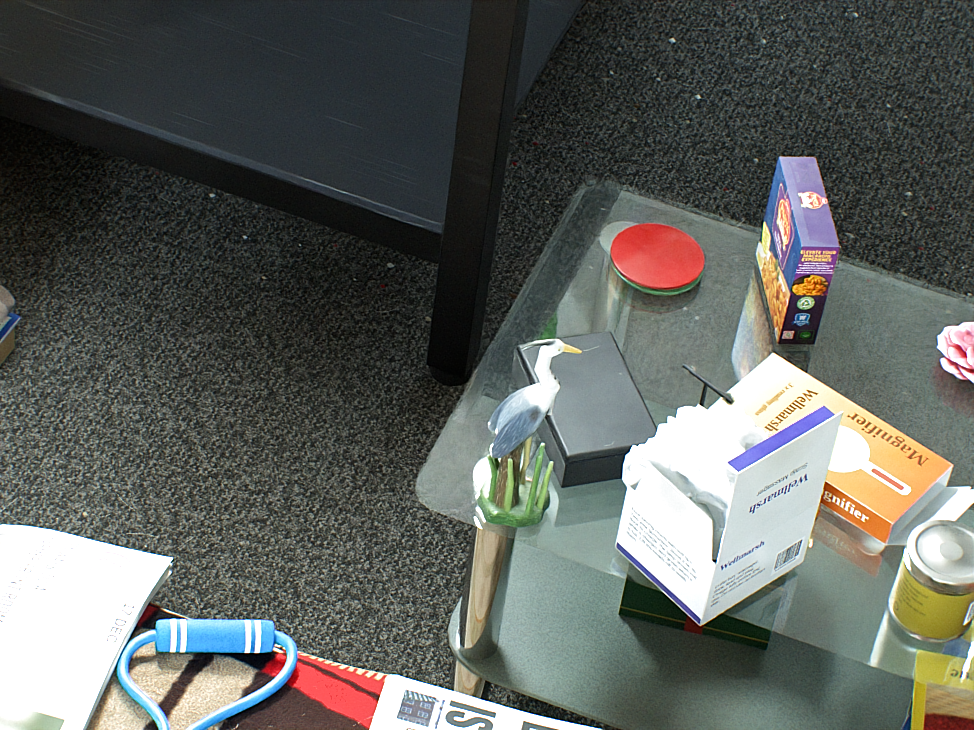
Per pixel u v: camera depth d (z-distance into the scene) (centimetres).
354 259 327.7
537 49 321.9
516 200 338.3
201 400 308.5
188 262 324.3
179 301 319.5
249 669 222.3
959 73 365.8
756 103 356.8
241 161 303.2
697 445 231.6
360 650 285.4
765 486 231.4
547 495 247.1
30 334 313.1
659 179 343.9
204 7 321.0
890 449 253.6
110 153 336.7
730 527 231.5
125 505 296.2
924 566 236.8
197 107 308.0
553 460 251.0
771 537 238.5
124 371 310.5
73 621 220.8
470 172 291.8
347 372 314.1
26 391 306.7
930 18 373.9
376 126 308.9
